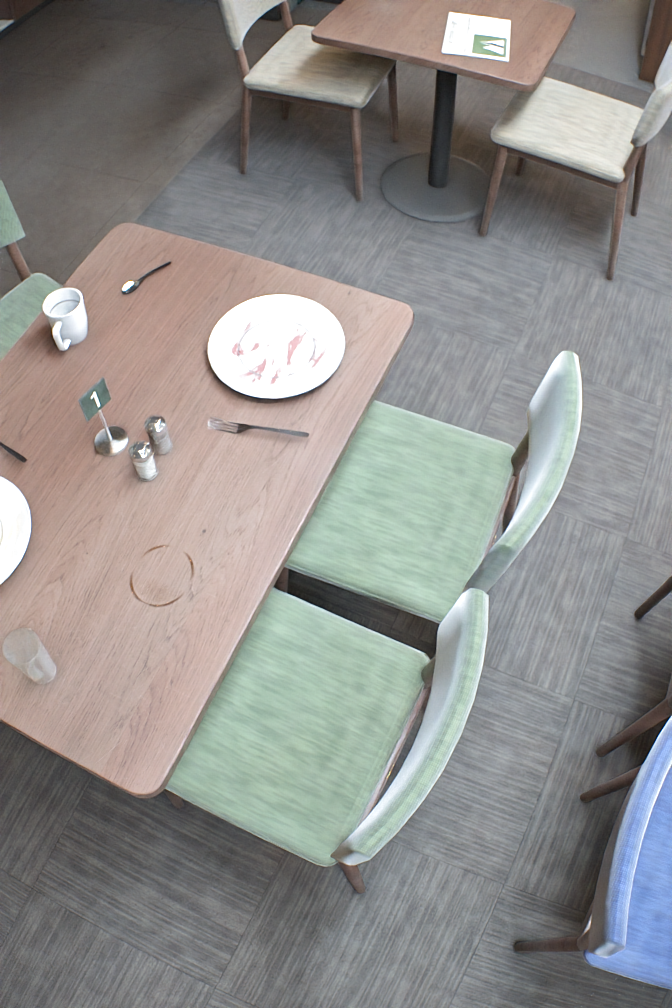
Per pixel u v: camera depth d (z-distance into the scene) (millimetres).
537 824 1909
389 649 1665
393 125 3186
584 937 1307
